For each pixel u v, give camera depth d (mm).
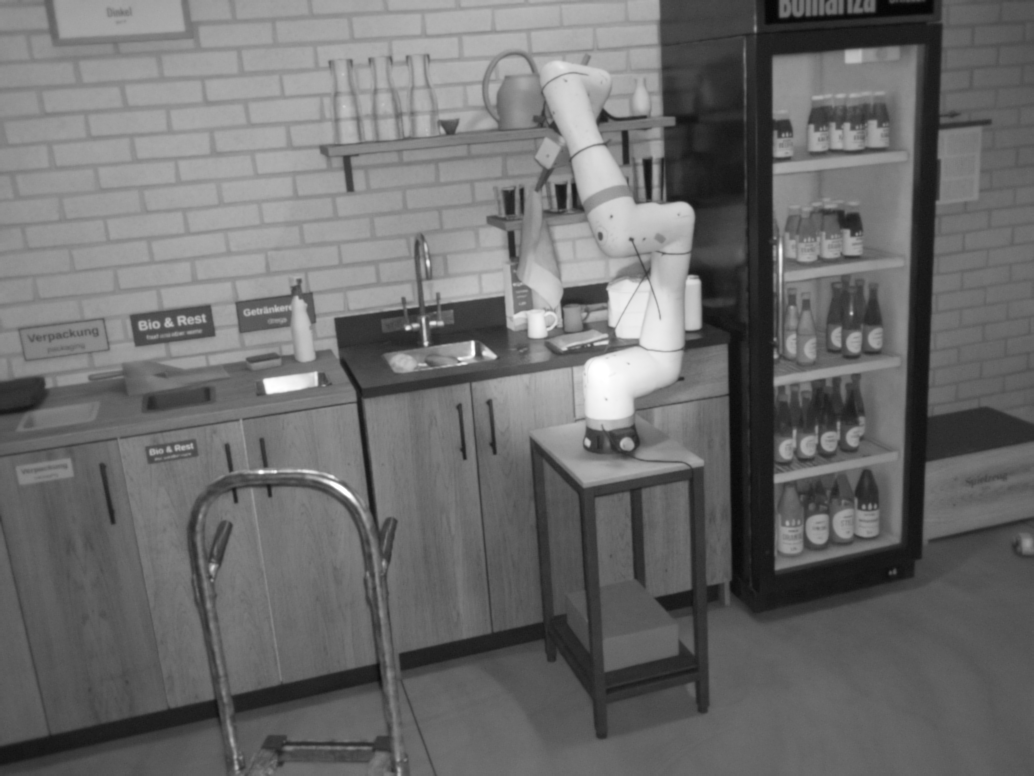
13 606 2722
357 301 3343
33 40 2897
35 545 2700
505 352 3140
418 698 3061
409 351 3253
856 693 2926
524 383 3020
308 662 3007
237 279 3221
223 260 3193
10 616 2726
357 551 2966
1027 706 2811
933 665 3032
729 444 3326
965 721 2768
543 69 2659
